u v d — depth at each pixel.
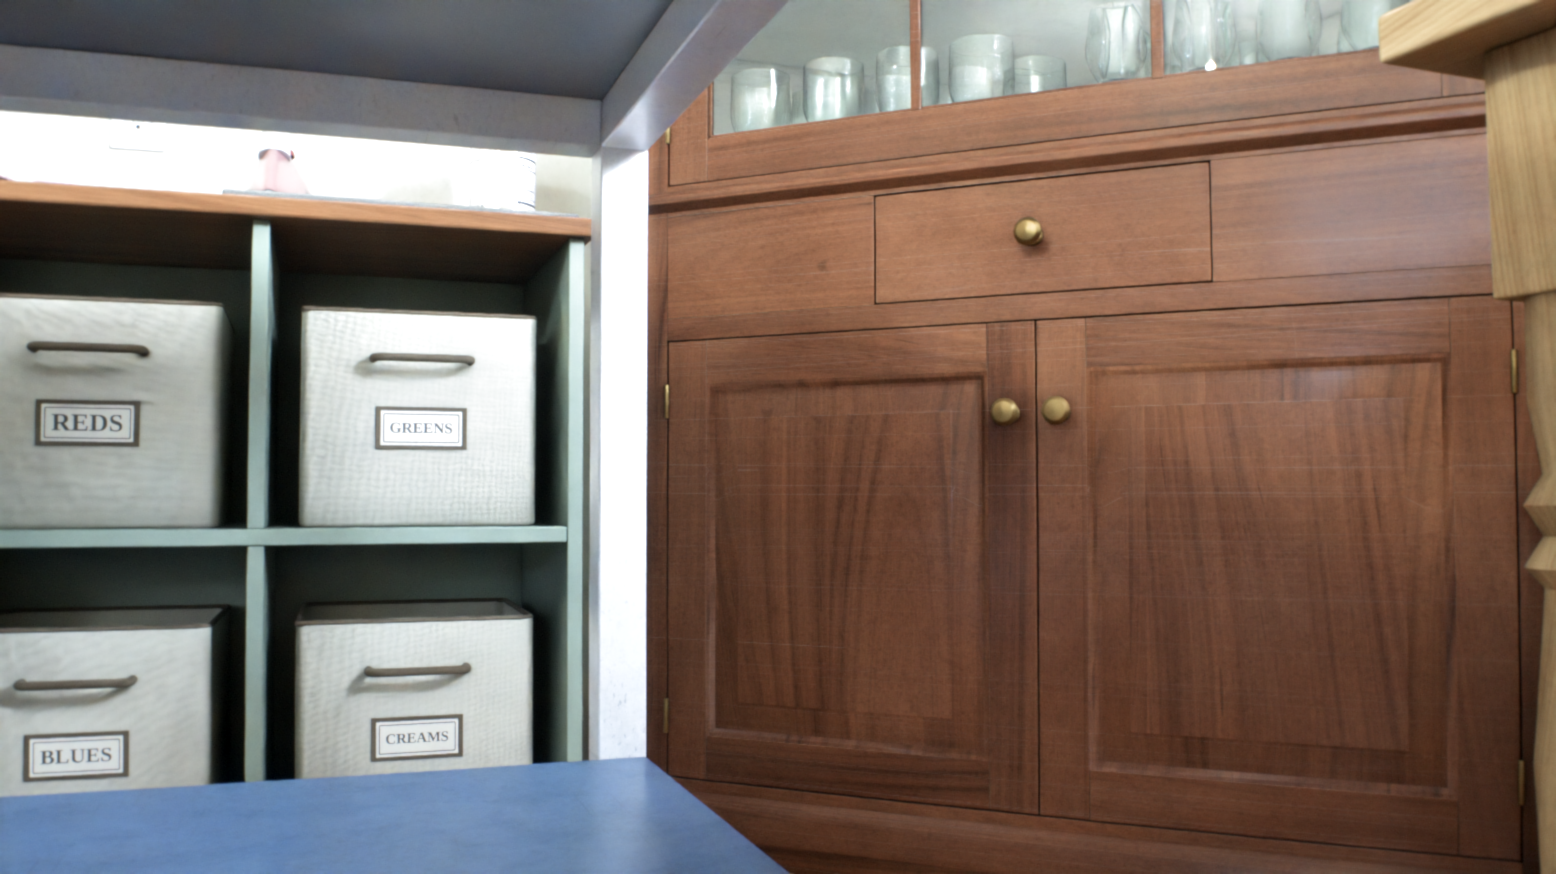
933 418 1.530
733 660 1.635
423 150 1.818
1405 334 1.309
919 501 1.533
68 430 1.339
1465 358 1.284
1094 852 1.413
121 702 1.347
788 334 1.620
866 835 1.528
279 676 1.683
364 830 0.893
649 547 1.690
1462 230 1.288
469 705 1.472
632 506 1.160
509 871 0.798
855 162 1.585
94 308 1.354
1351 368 1.338
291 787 1.022
